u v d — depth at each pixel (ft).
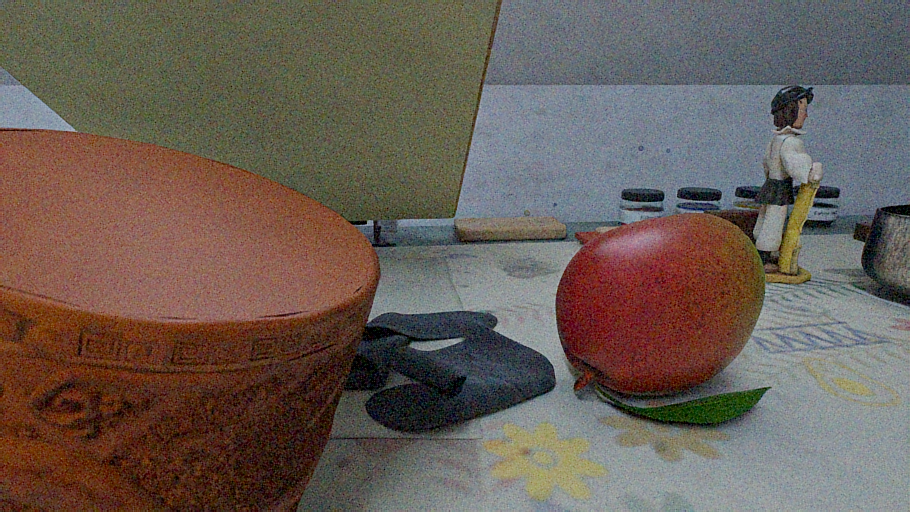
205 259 0.443
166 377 0.356
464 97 1.379
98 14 1.038
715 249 0.966
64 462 0.350
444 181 1.869
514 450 0.909
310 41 1.145
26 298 0.318
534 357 1.160
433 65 1.246
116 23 1.063
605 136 2.889
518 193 2.926
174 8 1.034
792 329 1.413
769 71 2.826
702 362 0.938
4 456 0.336
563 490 0.811
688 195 2.639
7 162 0.475
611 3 2.437
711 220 1.041
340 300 0.463
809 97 1.684
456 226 2.551
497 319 1.473
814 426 0.974
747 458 0.884
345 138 1.546
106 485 0.365
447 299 1.653
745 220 2.230
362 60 1.215
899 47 2.762
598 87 2.817
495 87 2.767
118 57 1.160
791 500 0.787
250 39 1.128
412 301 1.640
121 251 0.406
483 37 1.163
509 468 0.863
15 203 0.414
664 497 0.795
